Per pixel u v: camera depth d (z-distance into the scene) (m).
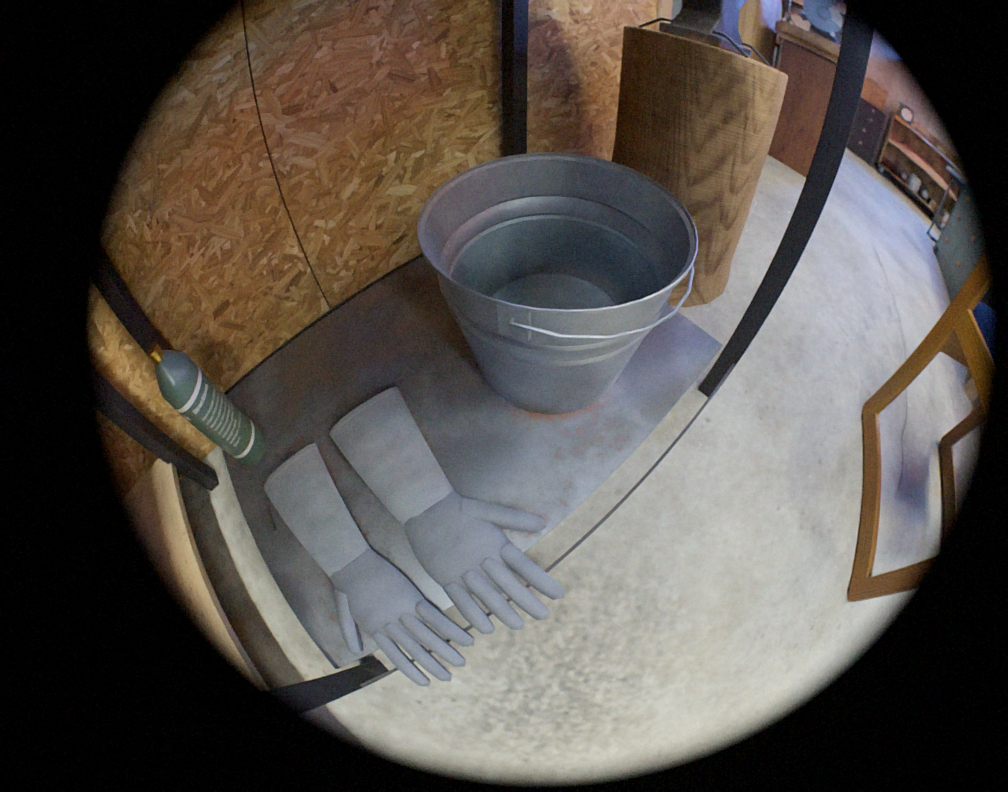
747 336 0.510
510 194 0.481
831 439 0.577
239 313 0.465
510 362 0.382
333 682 0.192
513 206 0.497
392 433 0.445
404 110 0.491
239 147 0.311
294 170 0.415
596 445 0.472
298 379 0.515
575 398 0.455
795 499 0.508
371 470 0.413
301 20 0.240
